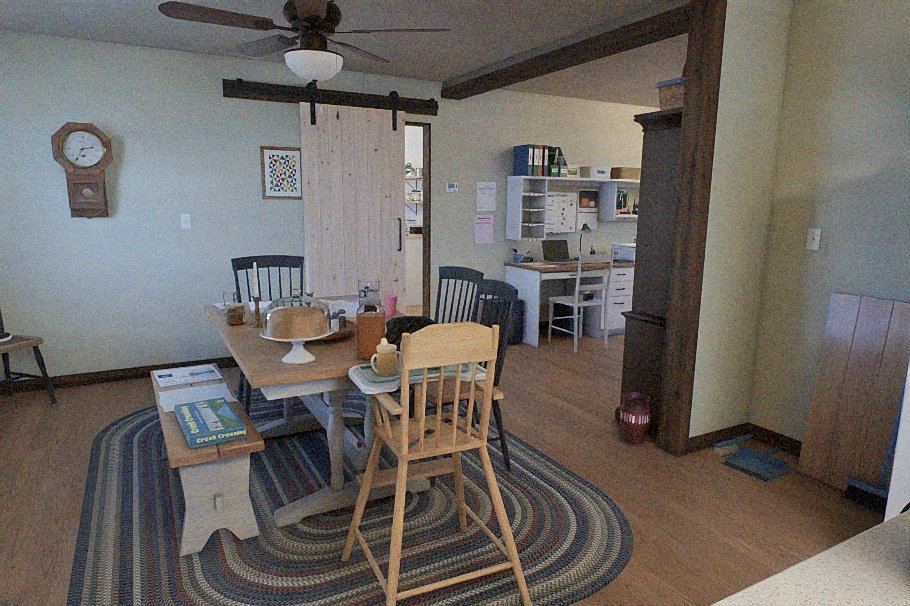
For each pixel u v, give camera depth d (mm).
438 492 2779
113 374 4392
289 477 2909
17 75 3847
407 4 3199
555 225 6179
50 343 4178
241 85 4429
